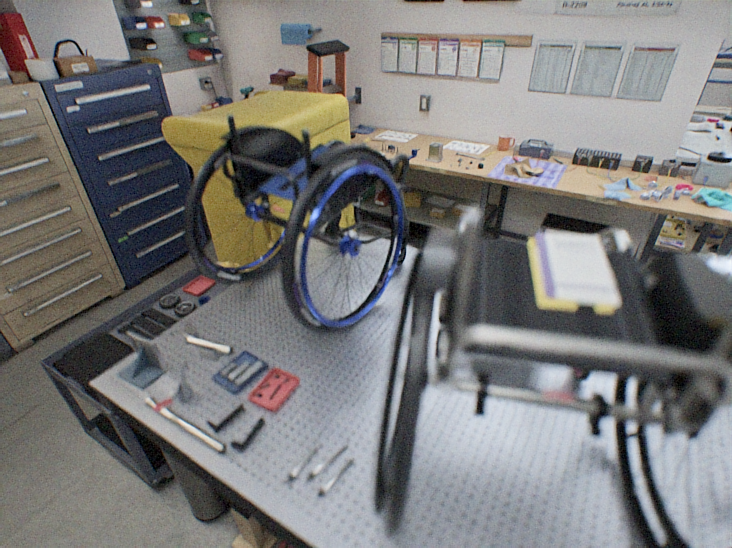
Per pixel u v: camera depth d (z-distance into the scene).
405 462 0.594
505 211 3.251
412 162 2.758
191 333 1.406
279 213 2.133
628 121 2.545
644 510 0.878
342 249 1.330
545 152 2.706
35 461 1.974
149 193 3.003
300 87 3.470
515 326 0.806
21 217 2.376
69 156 2.496
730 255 2.767
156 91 2.838
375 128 3.395
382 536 0.896
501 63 2.734
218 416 1.161
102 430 1.879
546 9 2.487
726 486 0.965
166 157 3.039
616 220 2.857
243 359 1.336
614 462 1.020
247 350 1.373
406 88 3.186
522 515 0.924
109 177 2.732
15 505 1.804
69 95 2.409
